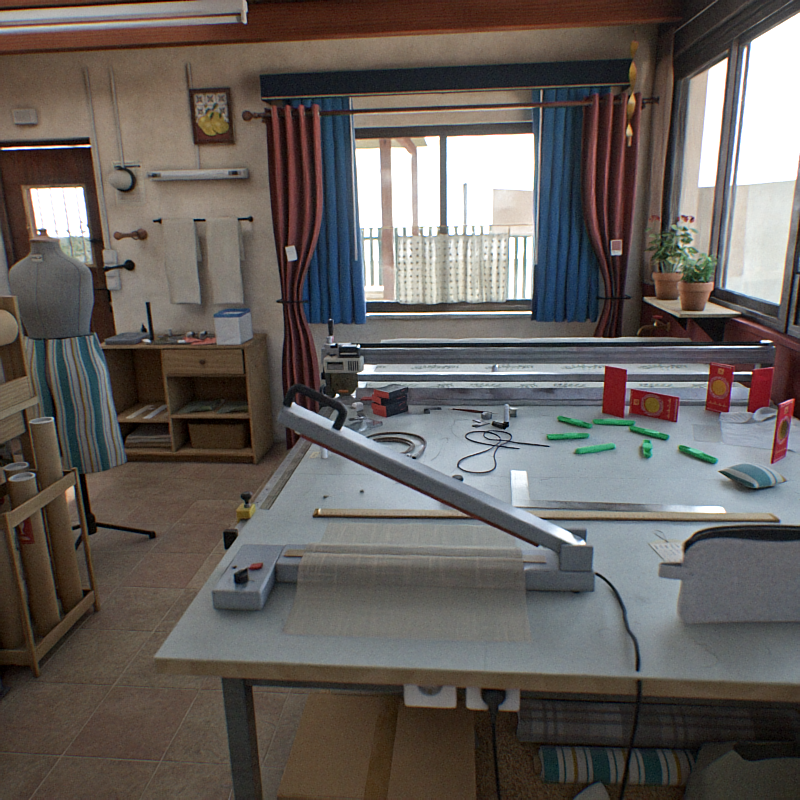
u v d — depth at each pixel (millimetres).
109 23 2981
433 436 2003
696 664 976
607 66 3699
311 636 1062
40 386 2879
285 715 2114
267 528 1434
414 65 3967
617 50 3849
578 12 3408
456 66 3771
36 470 2557
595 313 4089
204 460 4337
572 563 1148
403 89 3825
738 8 2697
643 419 2119
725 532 1066
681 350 2364
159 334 4508
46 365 2857
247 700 1157
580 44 3858
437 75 3790
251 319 4470
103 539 3313
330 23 3526
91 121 4211
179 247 4280
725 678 946
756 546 1009
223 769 1912
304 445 1949
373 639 1051
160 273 4443
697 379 2394
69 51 3749
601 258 3904
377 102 4040
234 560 1217
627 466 1734
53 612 2447
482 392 2330
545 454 1833
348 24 3520
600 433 1995
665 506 1490
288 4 3520
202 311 4486
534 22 3438
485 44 3903
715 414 2153
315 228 3980
